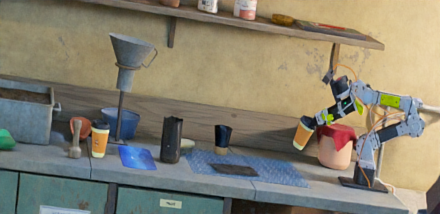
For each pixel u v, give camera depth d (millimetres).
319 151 4938
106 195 4224
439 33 5115
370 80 5090
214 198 4325
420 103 4606
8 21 4712
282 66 4993
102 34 4803
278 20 4776
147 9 4576
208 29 4893
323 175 4759
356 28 5030
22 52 4748
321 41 5008
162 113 4891
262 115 4985
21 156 4157
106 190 4220
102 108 4833
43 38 4755
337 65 5044
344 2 4995
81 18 4772
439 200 4846
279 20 4775
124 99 4845
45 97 4590
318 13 4980
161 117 4893
